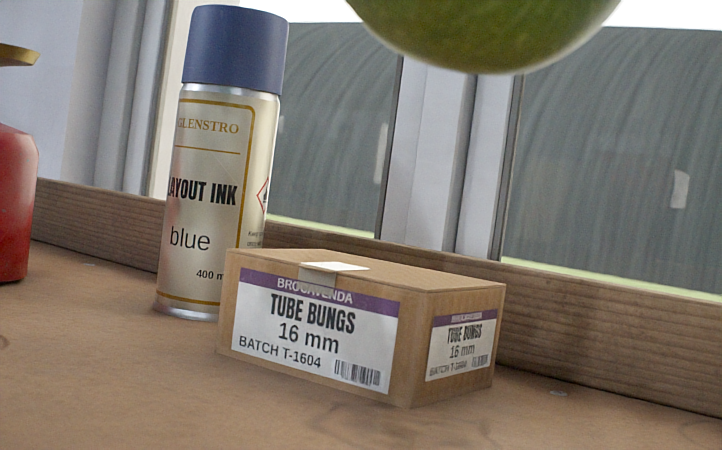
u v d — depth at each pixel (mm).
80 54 981
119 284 653
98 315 525
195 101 552
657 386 479
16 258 580
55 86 997
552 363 518
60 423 314
